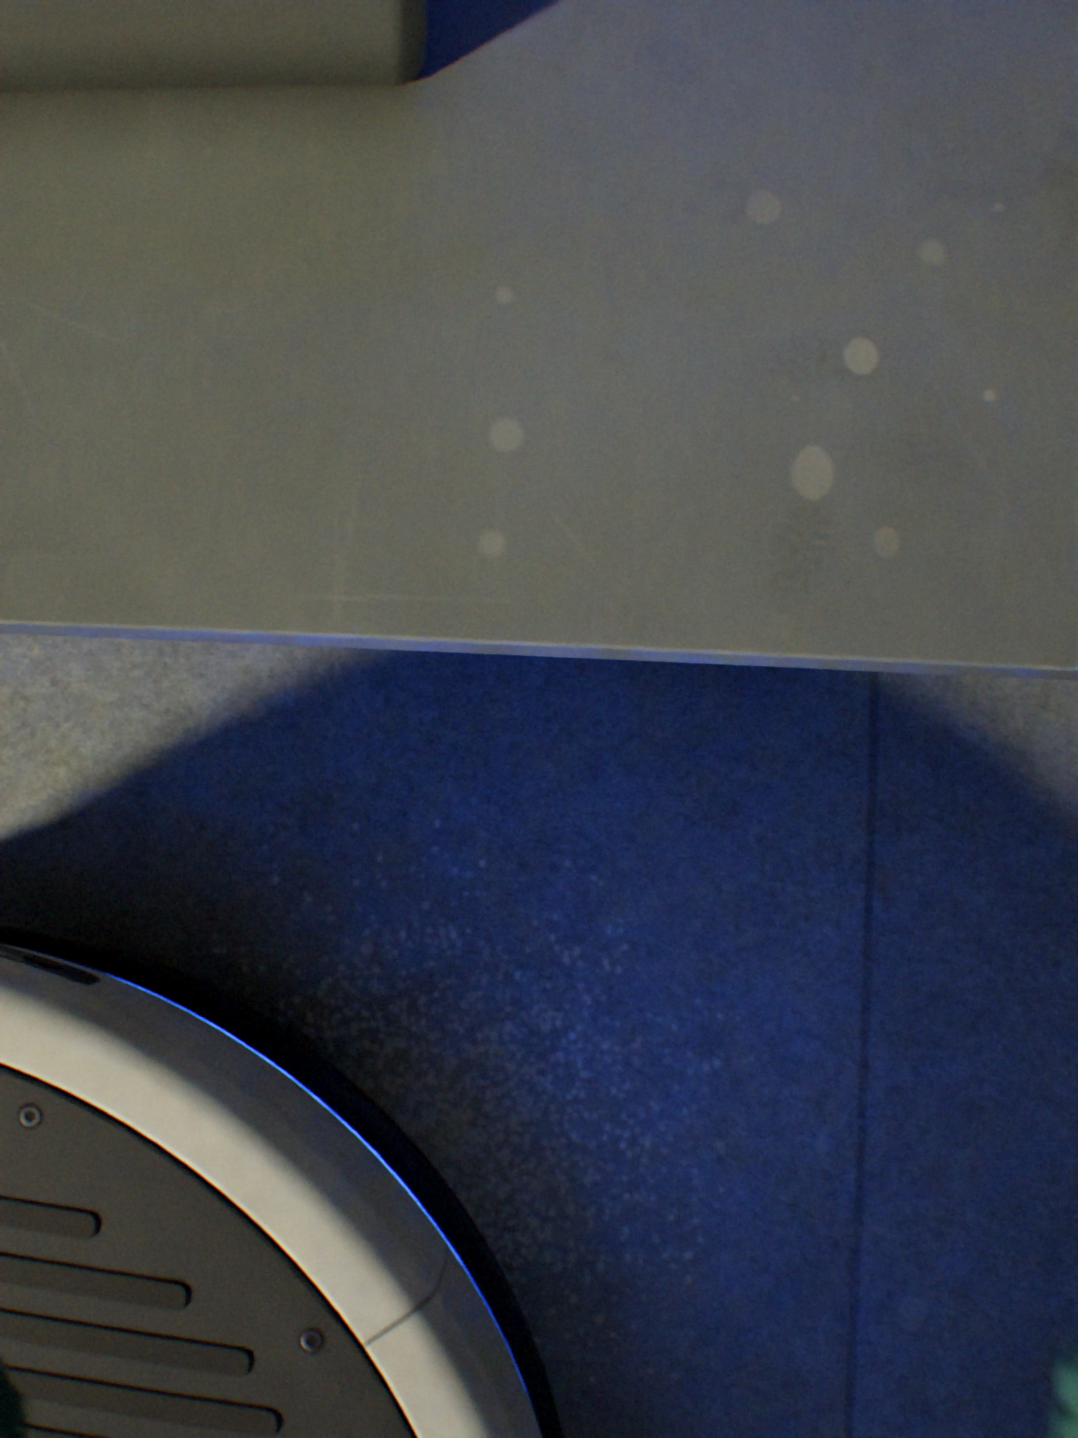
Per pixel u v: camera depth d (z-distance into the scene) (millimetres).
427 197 617
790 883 815
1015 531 605
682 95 622
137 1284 540
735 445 607
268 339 611
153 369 609
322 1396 537
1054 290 615
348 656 826
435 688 824
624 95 621
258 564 602
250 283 613
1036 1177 801
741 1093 804
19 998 552
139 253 614
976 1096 805
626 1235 797
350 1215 546
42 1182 544
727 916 813
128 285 613
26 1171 545
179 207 616
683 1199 799
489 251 615
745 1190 800
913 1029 808
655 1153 801
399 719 823
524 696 824
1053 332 613
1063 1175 801
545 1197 799
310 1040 806
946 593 602
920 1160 801
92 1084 547
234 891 813
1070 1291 795
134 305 612
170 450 606
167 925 811
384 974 810
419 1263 556
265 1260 542
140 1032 557
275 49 585
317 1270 541
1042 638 601
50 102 620
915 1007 809
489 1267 679
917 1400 789
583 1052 806
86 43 578
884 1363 791
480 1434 537
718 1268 796
